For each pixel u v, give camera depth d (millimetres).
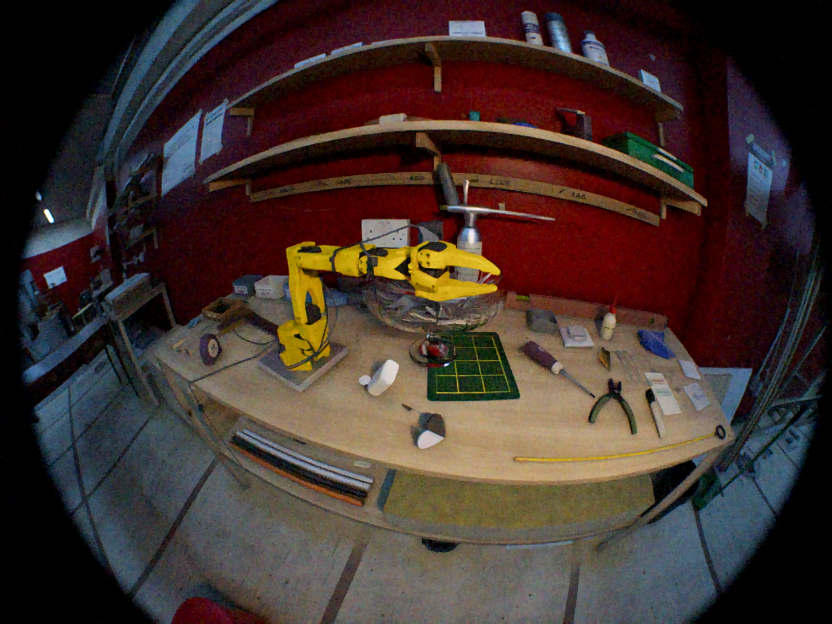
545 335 684
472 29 357
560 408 455
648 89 270
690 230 544
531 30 324
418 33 465
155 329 1448
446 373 554
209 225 978
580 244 721
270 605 361
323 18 410
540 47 330
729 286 434
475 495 623
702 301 580
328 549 734
